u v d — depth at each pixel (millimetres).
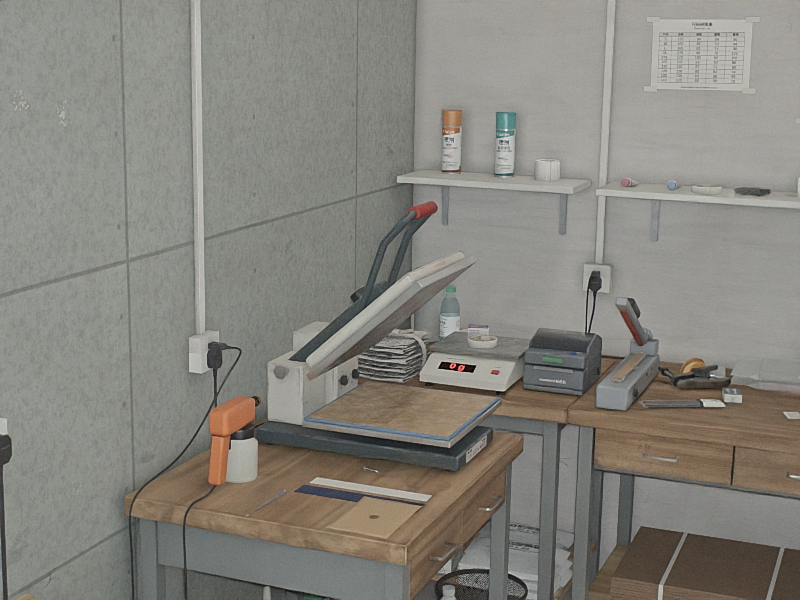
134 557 3035
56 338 2682
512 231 4326
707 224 4080
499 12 4204
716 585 3828
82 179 2713
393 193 4274
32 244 2582
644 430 3583
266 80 3405
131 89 2845
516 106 4241
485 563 3962
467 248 4398
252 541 2870
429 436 3050
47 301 2643
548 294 4320
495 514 3413
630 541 4320
